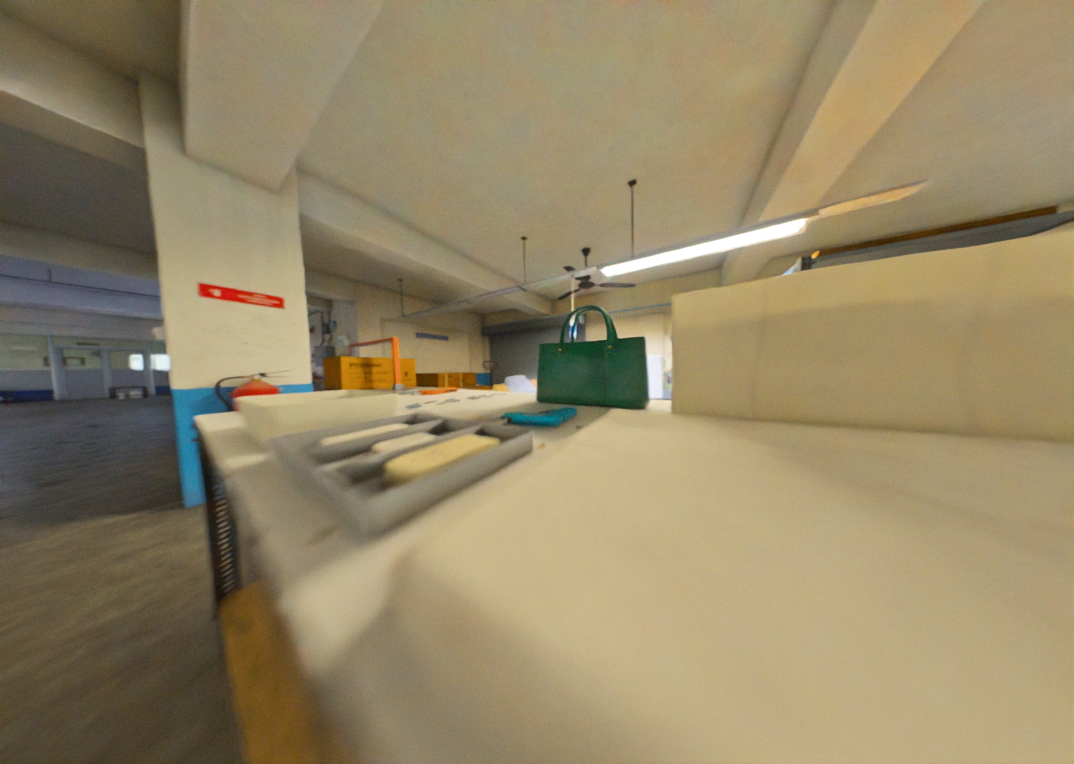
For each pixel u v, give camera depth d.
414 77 1.097
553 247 2.638
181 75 0.991
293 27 0.721
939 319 0.282
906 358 0.305
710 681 0.051
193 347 1.161
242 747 0.324
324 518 0.143
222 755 0.402
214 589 0.523
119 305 3.950
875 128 1.063
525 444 0.238
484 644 0.061
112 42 0.969
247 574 0.764
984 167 1.638
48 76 0.944
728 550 0.088
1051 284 0.245
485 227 2.254
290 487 0.182
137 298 4.082
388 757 0.054
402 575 0.083
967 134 1.402
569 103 1.212
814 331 0.333
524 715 0.054
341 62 0.804
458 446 0.215
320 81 0.856
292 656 0.095
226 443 0.299
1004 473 0.147
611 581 0.075
